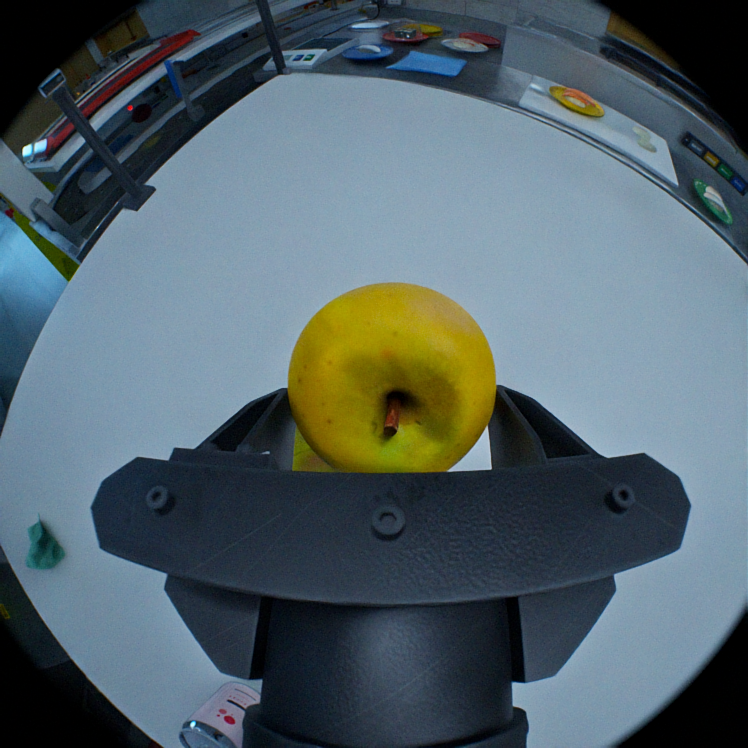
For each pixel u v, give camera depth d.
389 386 0.096
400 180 0.427
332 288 0.383
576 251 0.374
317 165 0.452
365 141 0.462
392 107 0.493
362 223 0.407
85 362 0.395
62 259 1.104
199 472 0.052
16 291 1.799
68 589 0.295
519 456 0.088
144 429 0.355
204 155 0.503
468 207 0.404
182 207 0.460
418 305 0.093
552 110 0.499
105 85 0.483
